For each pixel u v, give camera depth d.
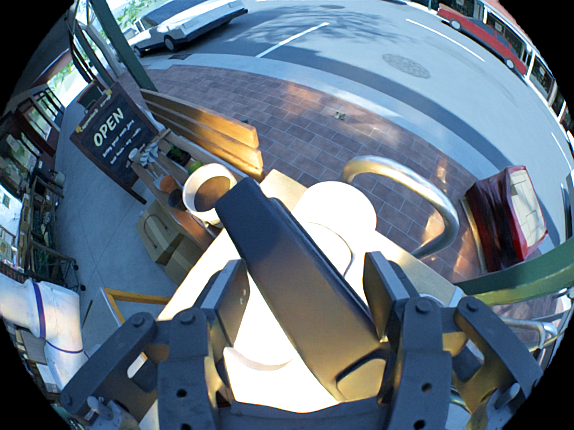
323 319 0.079
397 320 0.055
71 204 1.878
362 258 0.472
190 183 0.767
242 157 0.727
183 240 1.146
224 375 0.054
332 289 0.083
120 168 1.259
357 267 0.466
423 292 0.417
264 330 0.212
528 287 0.251
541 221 0.581
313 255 0.094
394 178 0.488
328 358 0.070
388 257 0.463
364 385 0.060
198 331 0.051
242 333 0.209
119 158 1.218
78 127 0.810
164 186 0.947
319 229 0.281
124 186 1.342
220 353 0.061
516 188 0.716
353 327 0.073
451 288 0.403
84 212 1.733
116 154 1.183
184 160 1.010
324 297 0.083
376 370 0.061
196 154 1.054
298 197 0.550
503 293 0.379
